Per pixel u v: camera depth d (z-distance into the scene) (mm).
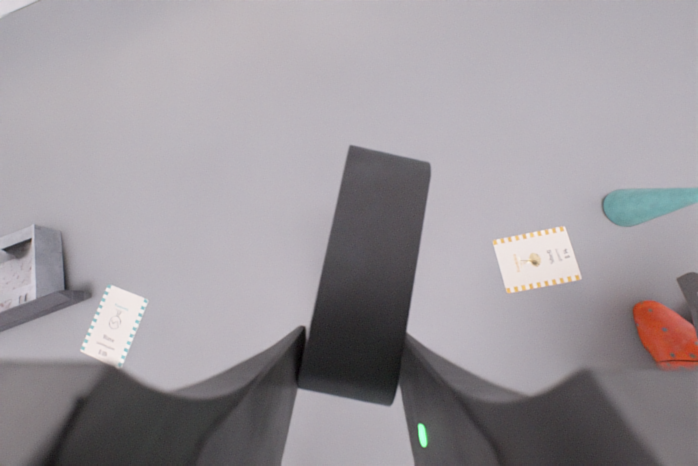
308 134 334
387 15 351
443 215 306
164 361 306
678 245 282
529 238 294
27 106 374
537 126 313
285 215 321
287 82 348
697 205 287
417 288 296
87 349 313
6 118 374
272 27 363
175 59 367
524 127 314
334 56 348
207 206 330
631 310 276
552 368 274
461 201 307
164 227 331
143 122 356
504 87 324
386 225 118
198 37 369
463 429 58
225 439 55
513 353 279
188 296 315
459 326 287
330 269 114
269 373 80
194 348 305
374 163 123
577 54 323
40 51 387
